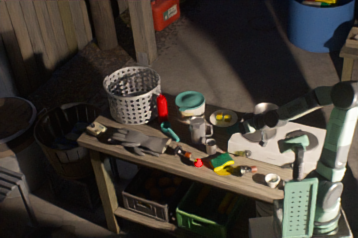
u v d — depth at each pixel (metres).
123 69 3.138
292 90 4.453
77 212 3.619
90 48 5.223
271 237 2.343
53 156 3.329
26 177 3.716
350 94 1.861
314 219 2.041
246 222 3.184
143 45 4.775
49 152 3.313
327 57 4.779
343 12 4.608
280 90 4.466
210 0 5.777
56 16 4.707
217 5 5.679
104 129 2.996
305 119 4.160
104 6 4.912
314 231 2.053
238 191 2.631
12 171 3.318
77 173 3.430
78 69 4.957
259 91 4.479
